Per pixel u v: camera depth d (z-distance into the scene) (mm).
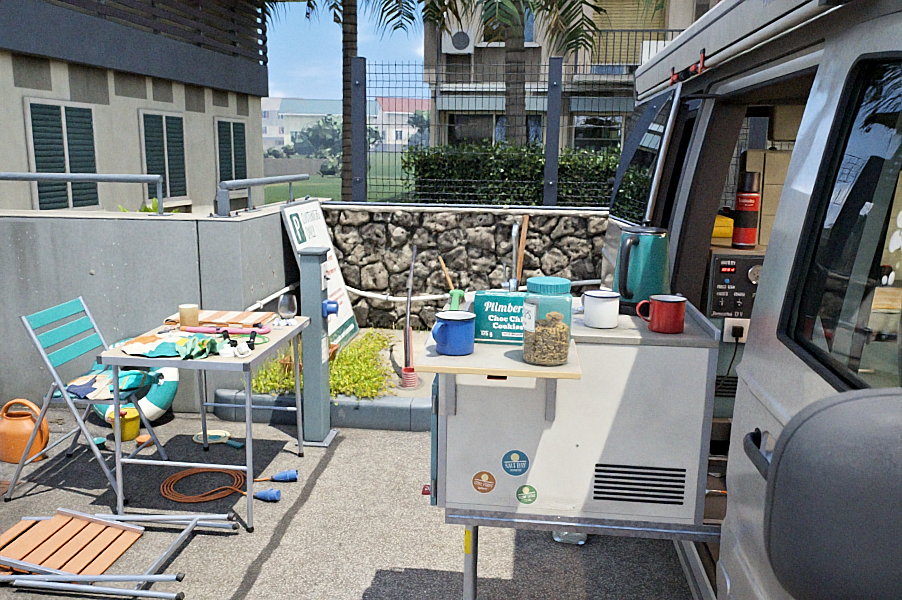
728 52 1889
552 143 5333
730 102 2388
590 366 1723
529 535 2924
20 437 3487
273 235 4514
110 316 4130
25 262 4099
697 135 2459
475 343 1635
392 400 4035
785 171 2980
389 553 2778
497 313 1614
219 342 3038
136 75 10077
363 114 5448
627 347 1705
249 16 13481
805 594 556
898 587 529
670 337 1700
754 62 1917
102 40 9070
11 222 4058
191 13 11117
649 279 1913
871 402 540
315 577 2615
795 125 2961
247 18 12997
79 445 3738
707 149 2425
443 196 8601
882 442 520
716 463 2154
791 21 1437
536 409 1759
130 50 9647
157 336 3066
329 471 3480
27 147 8118
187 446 3746
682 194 2502
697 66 2244
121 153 9826
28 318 3023
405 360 4413
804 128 1438
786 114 2963
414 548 2816
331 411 4025
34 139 8178
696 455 1736
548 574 2655
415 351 5026
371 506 3143
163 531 2912
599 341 1707
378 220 5486
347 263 5593
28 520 2941
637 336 1705
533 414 1762
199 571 2641
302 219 4924
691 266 2504
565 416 1754
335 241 5567
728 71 2178
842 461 526
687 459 1740
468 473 1810
